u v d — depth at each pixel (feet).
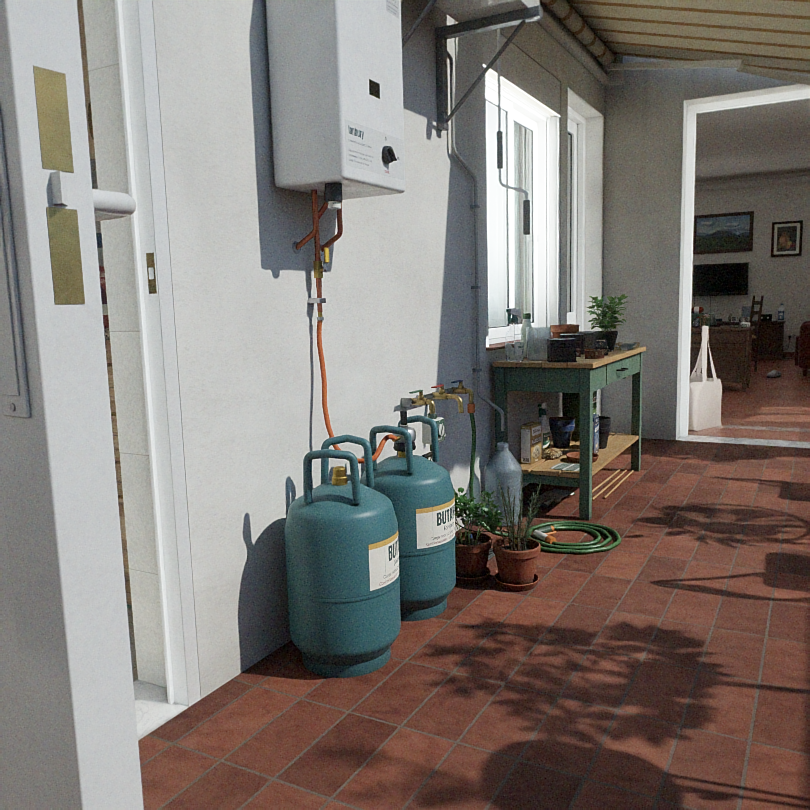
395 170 6.868
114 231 5.800
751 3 10.965
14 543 1.766
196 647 5.982
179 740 5.473
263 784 4.943
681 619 7.287
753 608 7.496
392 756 5.211
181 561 5.798
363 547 6.118
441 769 5.051
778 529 9.974
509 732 5.462
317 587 6.144
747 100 15.233
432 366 9.418
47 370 1.622
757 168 33.321
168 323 5.576
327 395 7.421
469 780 4.927
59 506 1.663
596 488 12.287
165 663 5.940
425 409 9.301
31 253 1.579
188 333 5.749
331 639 6.179
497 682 6.181
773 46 12.760
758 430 17.202
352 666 6.321
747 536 9.721
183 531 5.802
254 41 6.259
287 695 6.064
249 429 6.418
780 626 7.076
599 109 15.714
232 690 6.167
